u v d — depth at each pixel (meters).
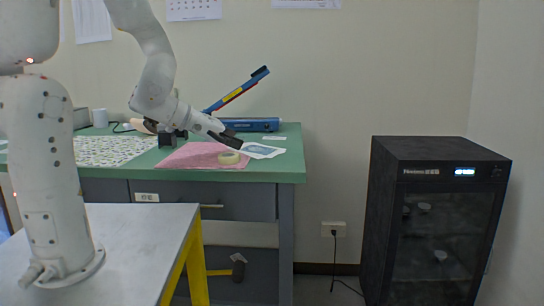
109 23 1.312
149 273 0.437
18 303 0.353
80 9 1.308
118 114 1.426
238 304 1.128
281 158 0.799
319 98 1.299
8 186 1.637
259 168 0.723
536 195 0.822
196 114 0.742
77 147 0.954
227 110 1.360
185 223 0.586
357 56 1.235
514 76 0.933
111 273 0.434
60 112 0.377
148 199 0.801
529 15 0.825
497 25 1.009
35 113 0.346
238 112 1.356
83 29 1.331
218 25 1.265
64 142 0.393
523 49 0.876
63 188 0.395
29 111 0.340
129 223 0.586
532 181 0.845
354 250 1.477
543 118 0.798
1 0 0.323
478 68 1.157
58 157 0.385
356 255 1.484
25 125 0.342
